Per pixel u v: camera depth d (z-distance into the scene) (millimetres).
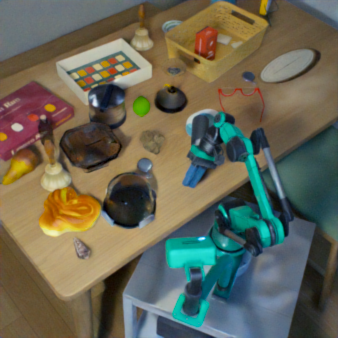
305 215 1765
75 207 1332
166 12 2038
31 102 1614
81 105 1663
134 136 1581
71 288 1237
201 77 1764
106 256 1298
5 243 2143
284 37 1957
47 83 1728
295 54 1852
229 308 1401
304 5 2354
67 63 1749
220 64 1720
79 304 1403
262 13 1986
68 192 1367
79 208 1334
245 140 1206
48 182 1421
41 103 1613
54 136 1567
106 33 2428
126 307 1465
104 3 2533
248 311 1398
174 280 1450
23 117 1568
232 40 1924
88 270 1270
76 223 1317
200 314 1059
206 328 1373
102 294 2008
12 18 2250
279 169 1871
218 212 1329
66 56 1828
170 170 1496
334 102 1722
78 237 1332
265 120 1652
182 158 1529
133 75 1710
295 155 1919
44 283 2030
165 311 1393
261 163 1528
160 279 1450
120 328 1921
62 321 1931
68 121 1612
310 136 1625
